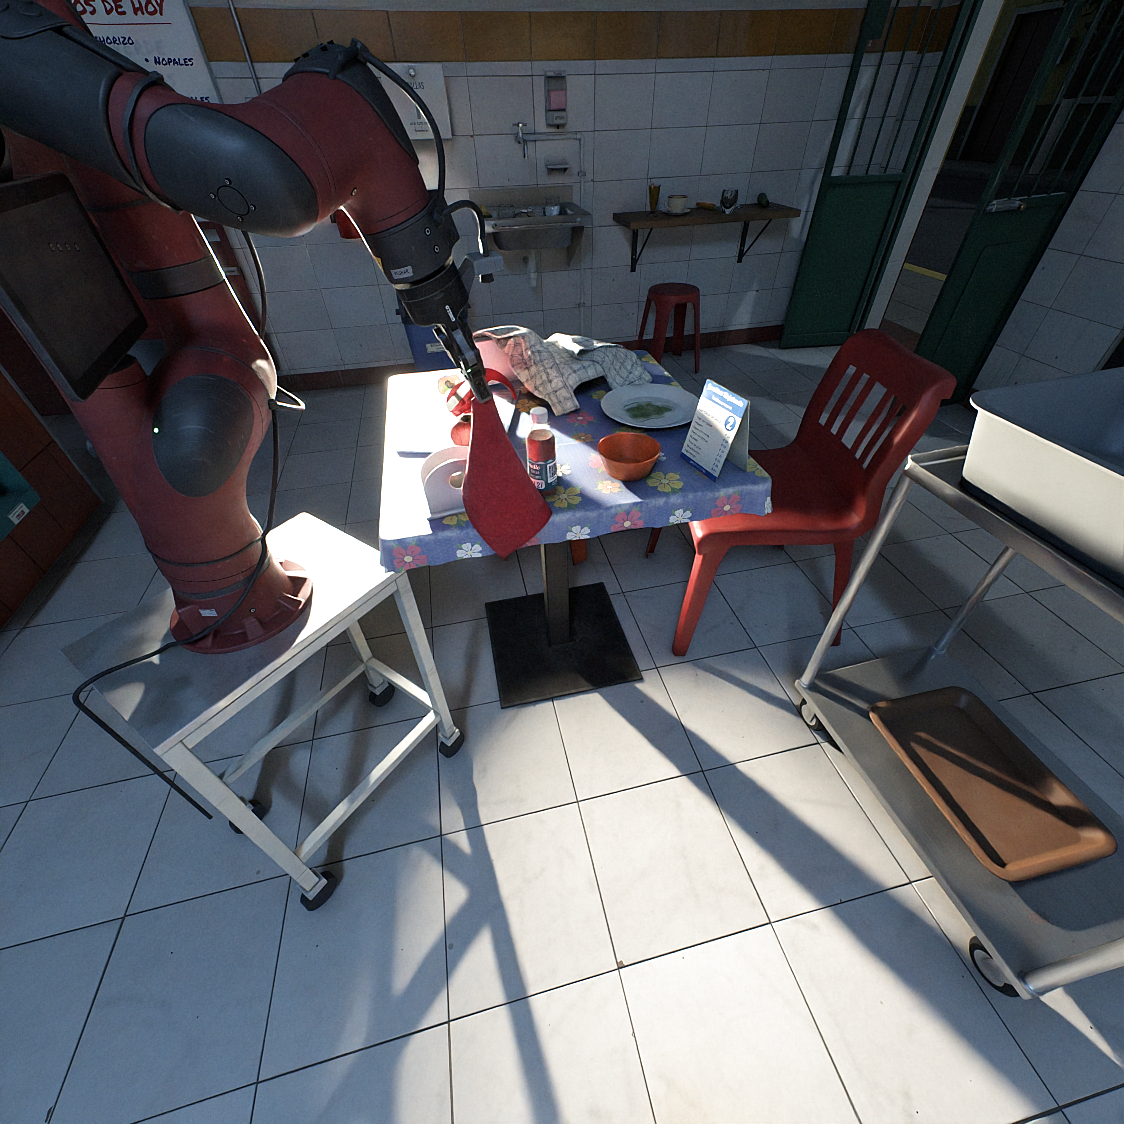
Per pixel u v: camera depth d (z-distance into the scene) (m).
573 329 3.226
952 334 2.451
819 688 1.296
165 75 2.185
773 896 1.092
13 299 0.449
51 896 1.126
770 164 2.894
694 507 0.917
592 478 0.945
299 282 2.750
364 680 1.522
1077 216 2.171
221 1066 0.922
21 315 0.453
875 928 1.049
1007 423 0.730
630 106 2.591
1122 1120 0.860
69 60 0.376
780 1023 0.946
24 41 0.375
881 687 1.296
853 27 2.599
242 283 2.629
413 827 1.209
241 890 1.123
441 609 1.731
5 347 2.661
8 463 1.651
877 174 2.854
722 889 1.103
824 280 3.196
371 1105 0.881
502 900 1.096
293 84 0.426
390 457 1.017
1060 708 1.412
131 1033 0.958
